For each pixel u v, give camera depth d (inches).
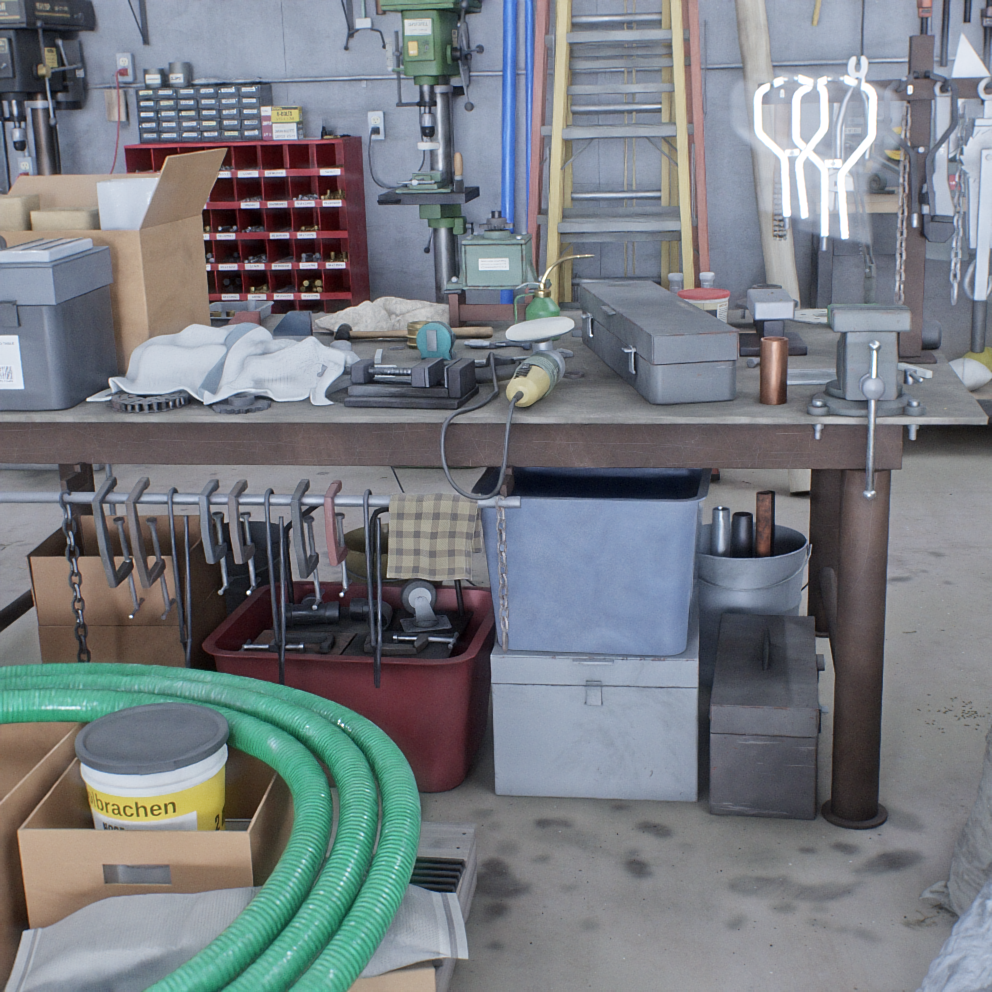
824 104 113.66
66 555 112.90
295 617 126.71
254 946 75.02
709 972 95.36
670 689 115.16
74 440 114.95
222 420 109.59
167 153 235.13
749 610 134.94
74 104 234.93
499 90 230.51
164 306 127.90
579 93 200.37
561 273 218.64
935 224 115.35
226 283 233.87
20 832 86.71
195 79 236.98
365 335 137.19
